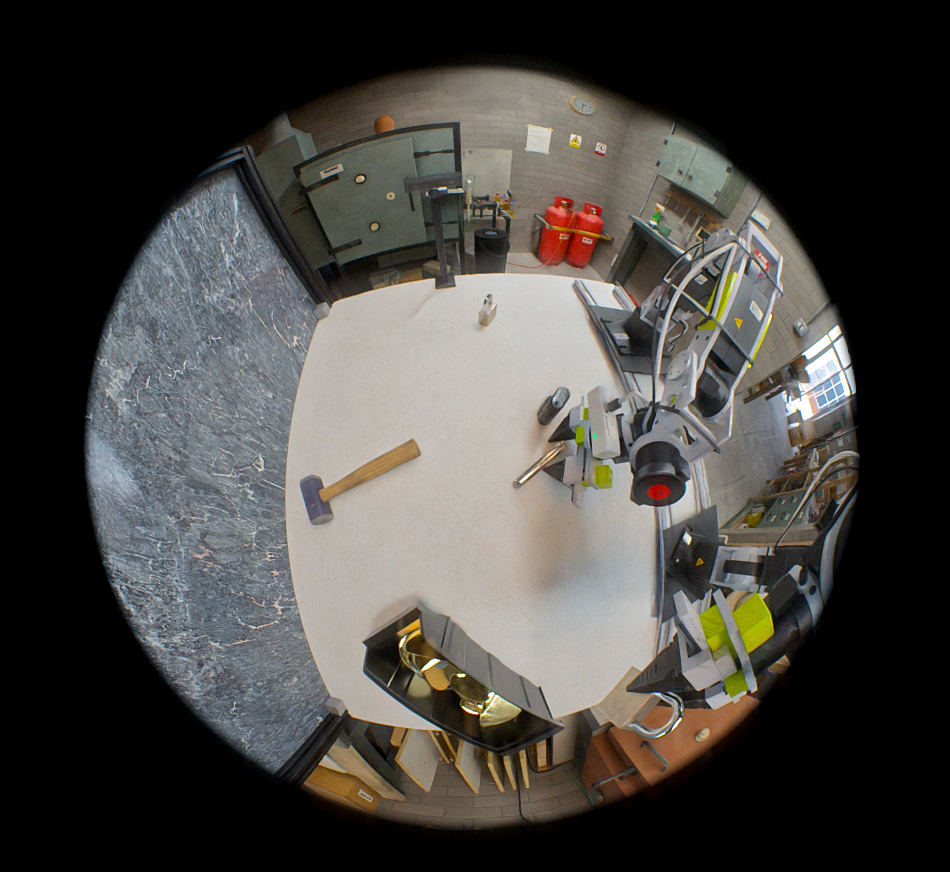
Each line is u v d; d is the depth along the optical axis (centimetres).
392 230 88.4
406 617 26.3
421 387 43.8
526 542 35.7
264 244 21.5
